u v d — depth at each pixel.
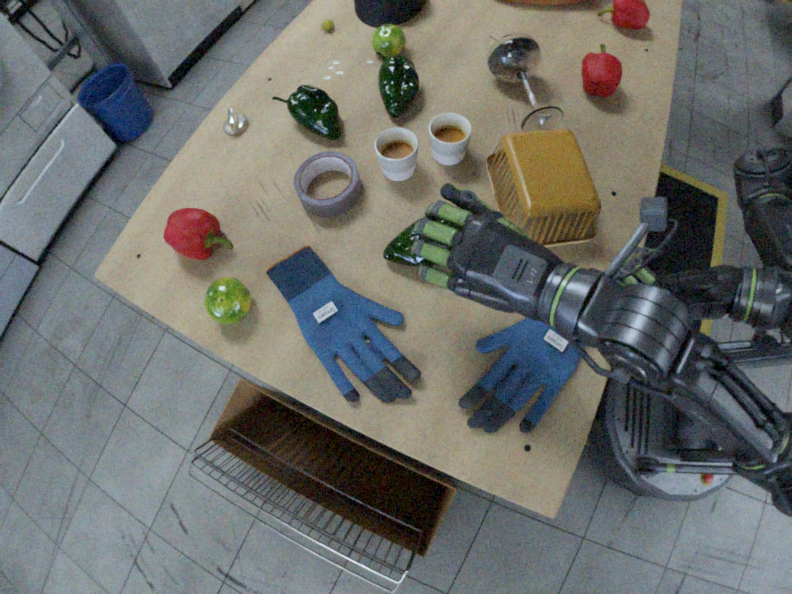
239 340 0.577
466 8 0.805
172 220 0.575
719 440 0.340
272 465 1.196
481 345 0.545
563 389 0.531
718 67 1.870
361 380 0.543
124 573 1.189
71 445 1.356
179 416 1.387
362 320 0.566
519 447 0.509
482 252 0.377
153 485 1.302
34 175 1.439
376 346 0.556
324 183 0.659
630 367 0.302
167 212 0.661
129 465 1.328
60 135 1.482
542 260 0.360
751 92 1.804
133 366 1.458
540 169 0.552
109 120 1.693
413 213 0.631
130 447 1.351
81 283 1.598
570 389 0.530
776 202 0.432
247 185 0.668
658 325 0.290
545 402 0.518
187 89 1.959
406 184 0.650
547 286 0.351
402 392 0.525
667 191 1.597
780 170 0.462
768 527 1.120
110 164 1.821
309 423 1.359
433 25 0.787
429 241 0.556
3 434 1.374
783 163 0.461
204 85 1.957
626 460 1.034
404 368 0.536
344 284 0.598
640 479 1.013
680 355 0.303
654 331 0.289
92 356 1.480
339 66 0.755
